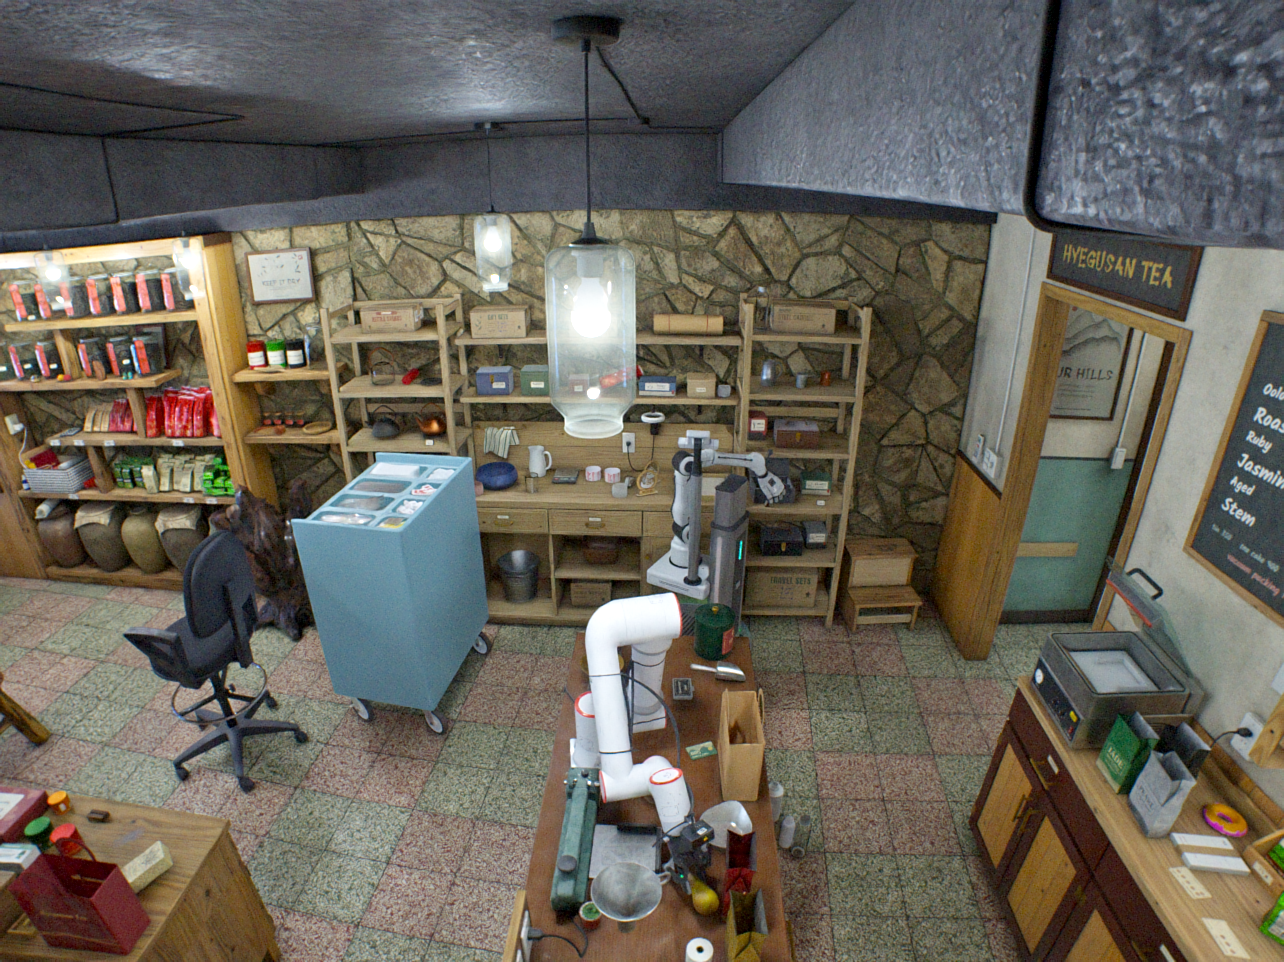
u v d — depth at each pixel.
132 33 0.796
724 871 1.595
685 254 3.689
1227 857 1.588
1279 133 0.214
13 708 3.012
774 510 3.865
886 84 0.668
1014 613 4.076
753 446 3.810
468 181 3.550
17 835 1.868
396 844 2.753
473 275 3.825
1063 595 4.009
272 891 2.497
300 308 3.968
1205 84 0.245
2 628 4.041
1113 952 1.665
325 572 3.017
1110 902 1.687
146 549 4.368
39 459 4.290
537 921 1.569
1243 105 0.228
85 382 3.914
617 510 3.834
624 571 4.080
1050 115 0.362
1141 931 1.558
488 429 4.092
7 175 1.483
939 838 2.721
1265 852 1.568
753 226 3.601
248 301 3.956
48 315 3.798
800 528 4.335
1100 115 0.314
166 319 3.712
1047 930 1.974
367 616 3.074
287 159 2.780
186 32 0.816
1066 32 0.338
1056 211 0.366
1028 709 2.257
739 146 2.263
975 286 3.626
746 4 0.833
